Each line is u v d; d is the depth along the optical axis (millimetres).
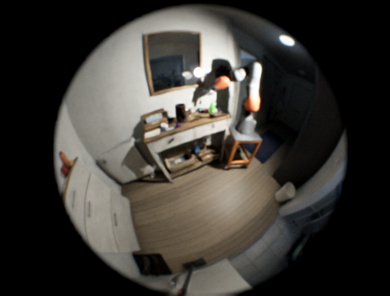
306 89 1010
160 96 747
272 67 1090
